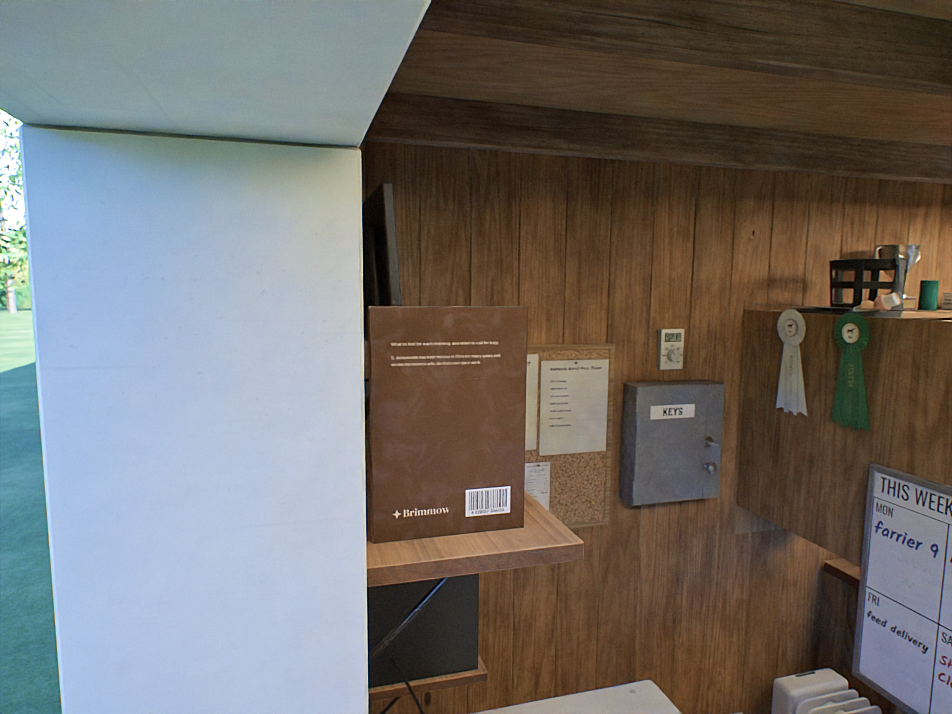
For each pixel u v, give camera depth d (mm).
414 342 594
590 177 1803
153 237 432
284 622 490
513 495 642
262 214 450
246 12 237
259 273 454
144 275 433
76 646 449
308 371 472
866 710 1865
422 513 617
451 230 1706
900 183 2123
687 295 1939
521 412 634
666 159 1446
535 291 1796
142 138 423
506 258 1759
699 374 1984
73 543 440
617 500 1954
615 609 1999
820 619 2250
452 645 1178
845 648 2176
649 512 1992
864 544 1575
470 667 1194
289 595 488
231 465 465
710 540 2072
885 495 1519
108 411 437
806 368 1761
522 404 633
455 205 1701
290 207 455
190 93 339
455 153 1685
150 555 456
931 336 1414
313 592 493
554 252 1798
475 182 1709
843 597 2155
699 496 1933
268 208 451
